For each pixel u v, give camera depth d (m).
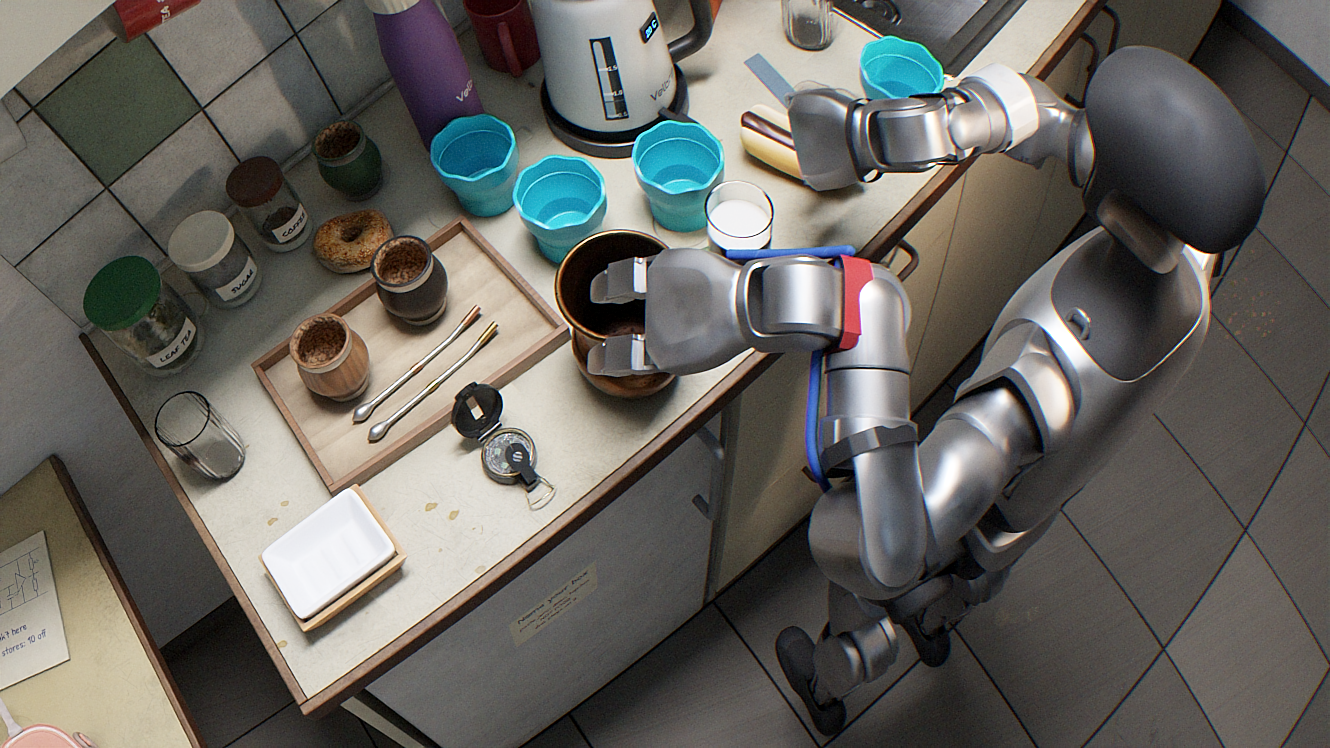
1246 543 0.615
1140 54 0.211
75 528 1.323
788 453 0.959
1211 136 0.172
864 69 0.601
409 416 0.903
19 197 1.053
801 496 1.119
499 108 0.963
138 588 1.760
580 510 0.762
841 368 0.412
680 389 0.733
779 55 0.741
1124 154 0.238
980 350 1.106
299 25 0.979
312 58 1.019
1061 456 0.383
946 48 0.596
